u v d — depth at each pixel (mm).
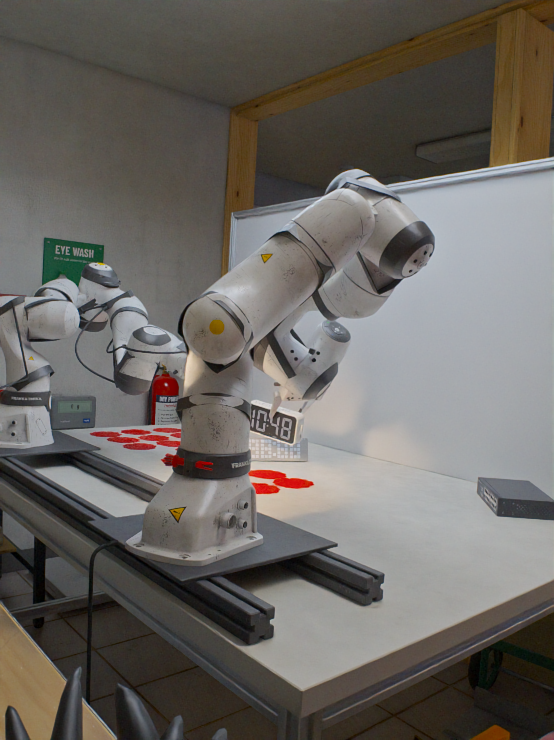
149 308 3331
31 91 2850
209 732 1867
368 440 2041
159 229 3329
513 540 1233
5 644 569
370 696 763
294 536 1042
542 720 1910
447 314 1817
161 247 3346
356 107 3418
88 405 3063
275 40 2675
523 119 2254
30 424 1635
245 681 759
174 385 3274
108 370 3212
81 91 2998
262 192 4990
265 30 2588
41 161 2909
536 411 1610
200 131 3437
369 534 1227
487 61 2739
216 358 912
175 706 1990
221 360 924
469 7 2296
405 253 1014
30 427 1635
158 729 1865
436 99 3225
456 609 896
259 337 958
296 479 1651
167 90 3288
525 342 1634
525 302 1634
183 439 999
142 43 2768
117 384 1697
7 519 2944
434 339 1850
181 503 930
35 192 2904
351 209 967
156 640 2414
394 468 1875
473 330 1752
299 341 1391
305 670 710
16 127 2823
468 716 2006
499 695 2148
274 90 3245
